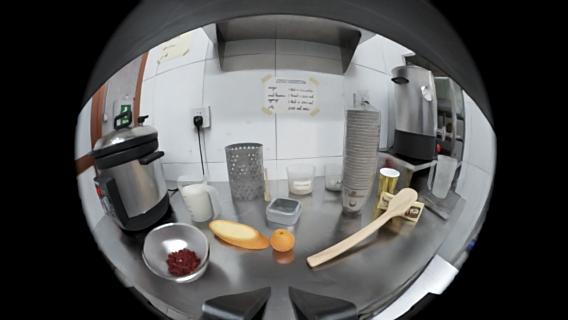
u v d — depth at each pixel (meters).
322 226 0.355
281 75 0.575
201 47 0.483
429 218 0.261
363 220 0.355
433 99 0.337
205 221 0.354
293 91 0.596
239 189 0.476
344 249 0.240
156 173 0.316
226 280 0.182
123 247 0.111
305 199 0.496
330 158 0.688
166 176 0.588
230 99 0.568
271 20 0.370
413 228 0.257
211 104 0.559
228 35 0.440
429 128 0.370
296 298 0.061
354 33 0.406
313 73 0.590
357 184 0.353
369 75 0.625
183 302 0.087
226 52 0.514
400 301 0.089
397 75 0.439
